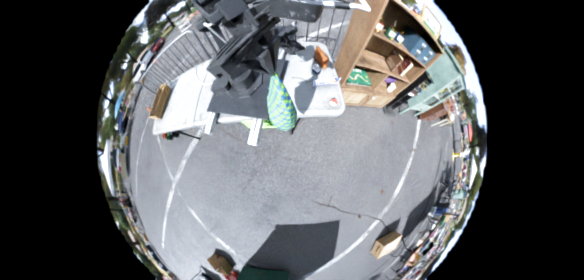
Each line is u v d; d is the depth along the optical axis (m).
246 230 1.124
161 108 0.597
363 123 1.361
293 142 1.329
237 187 1.239
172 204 1.117
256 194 1.226
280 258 1.020
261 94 0.580
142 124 1.483
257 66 0.178
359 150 1.301
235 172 1.272
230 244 1.051
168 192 1.162
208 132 0.555
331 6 0.055
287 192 1.231
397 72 0.668
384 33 0.350
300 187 1.240
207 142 1.339
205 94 0.648
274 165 1.286
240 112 0.565
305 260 1.005
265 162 1.293
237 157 1.304
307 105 0.615
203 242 1.002
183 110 0.634
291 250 1.059
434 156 1.204
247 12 0.070
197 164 1.284
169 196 1.146
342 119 1.371
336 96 0.625
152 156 1.289
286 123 0.384
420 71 0.447
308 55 0.687
